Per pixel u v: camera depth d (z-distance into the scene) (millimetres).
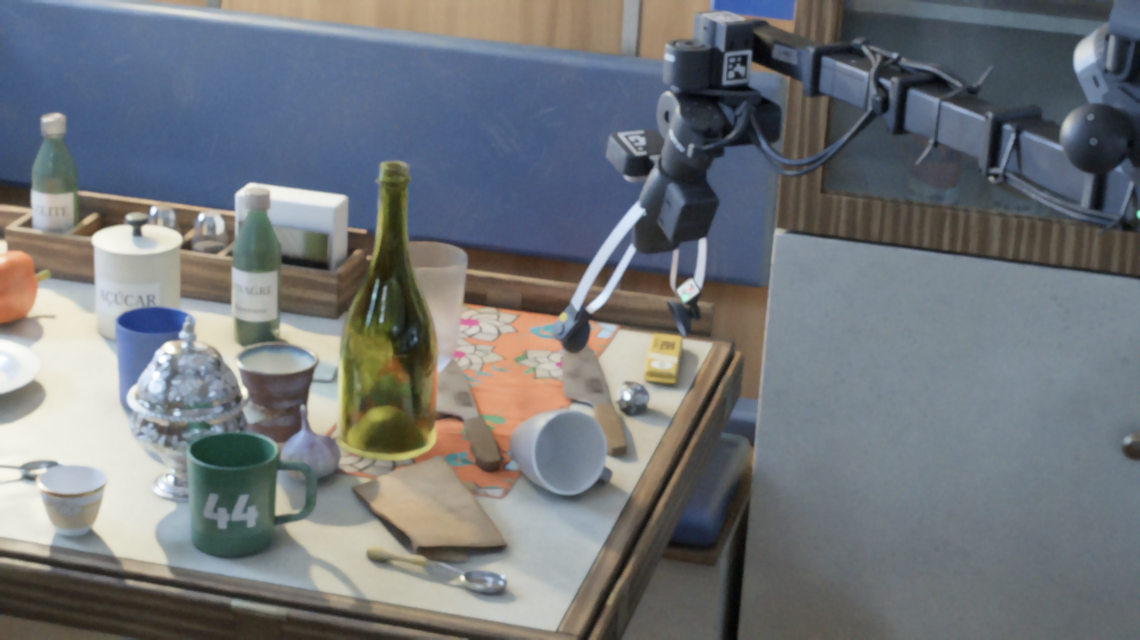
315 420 2299
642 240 2175
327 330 2532
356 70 3148
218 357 2089
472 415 2313
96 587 1972
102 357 2423
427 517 2067
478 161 3148
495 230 3176
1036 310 2706
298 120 3194
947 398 2769
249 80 3192
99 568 1983
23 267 2480
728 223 3088
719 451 3023
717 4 2756
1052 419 2745
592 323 2596
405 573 1999
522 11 3110
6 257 2475
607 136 3090
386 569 2004
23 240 2627
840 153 3045
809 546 2880
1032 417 2751
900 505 2831
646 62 3052
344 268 2565
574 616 1942
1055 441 2754
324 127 3188
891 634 2892
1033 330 2715
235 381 2098
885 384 2783
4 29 3260
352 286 2601
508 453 2247
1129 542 2773
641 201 2150
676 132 2094
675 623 2906
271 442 2029
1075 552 2795
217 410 2073
